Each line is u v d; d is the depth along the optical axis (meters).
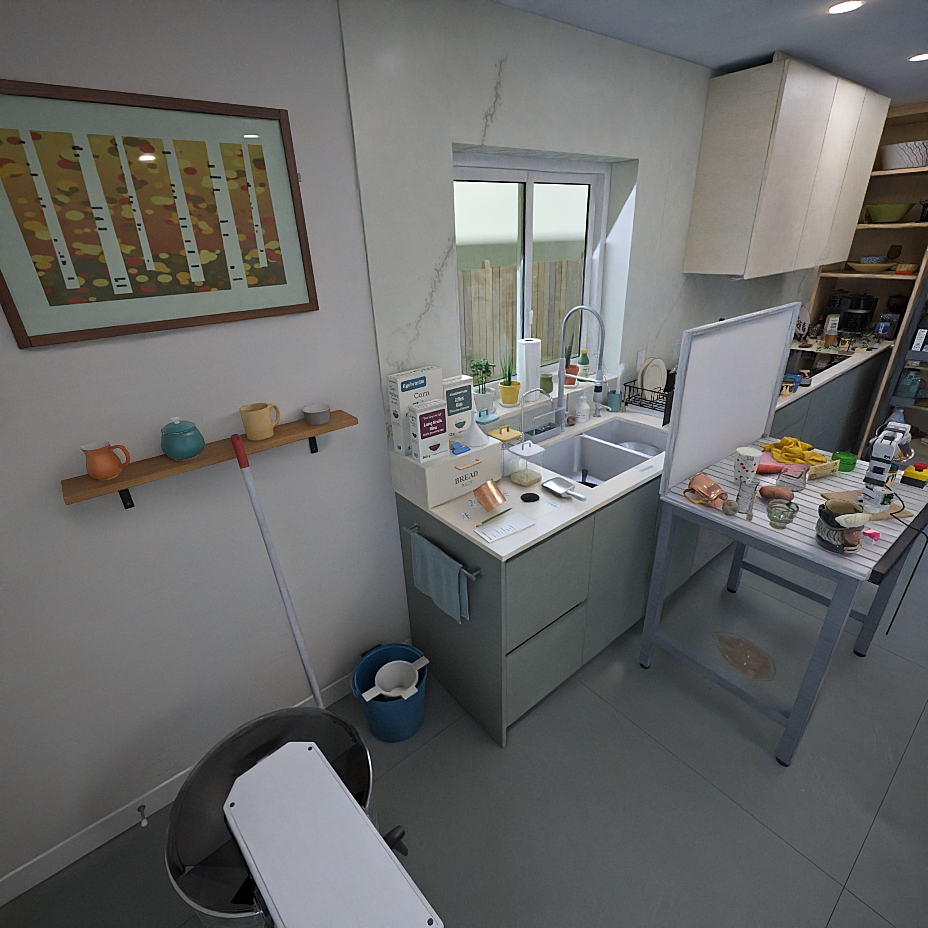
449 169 1.687
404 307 1.744
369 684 2.051
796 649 2.293
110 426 1.313
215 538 1.588
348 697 2.154
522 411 2.209
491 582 1.609
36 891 1.547
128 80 1.127
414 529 1.938
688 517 1.814
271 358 1.522
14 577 1.284
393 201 1.598
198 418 1.444
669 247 2.638
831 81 2.451
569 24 1.807
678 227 2.633
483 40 1.620
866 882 1.481
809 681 1.632
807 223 2.792
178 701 1.684
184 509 1.499
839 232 3.136
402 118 1.533
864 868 1.513
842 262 4.266
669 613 2.539
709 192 2.557
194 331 1.368
